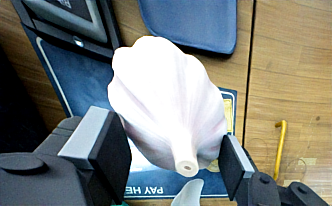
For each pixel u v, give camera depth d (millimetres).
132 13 281
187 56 66
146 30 289
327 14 353
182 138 65
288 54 354
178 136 65
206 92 69
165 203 392
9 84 261
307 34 353
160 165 86
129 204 371
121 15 280
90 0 244
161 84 60
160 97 62
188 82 64
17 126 258
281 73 362
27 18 251
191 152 62
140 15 284
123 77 61
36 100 288
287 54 354
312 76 383
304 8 339
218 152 93
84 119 55
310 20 348
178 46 303
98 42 272
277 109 385
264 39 334
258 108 372
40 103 290
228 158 79
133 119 66
